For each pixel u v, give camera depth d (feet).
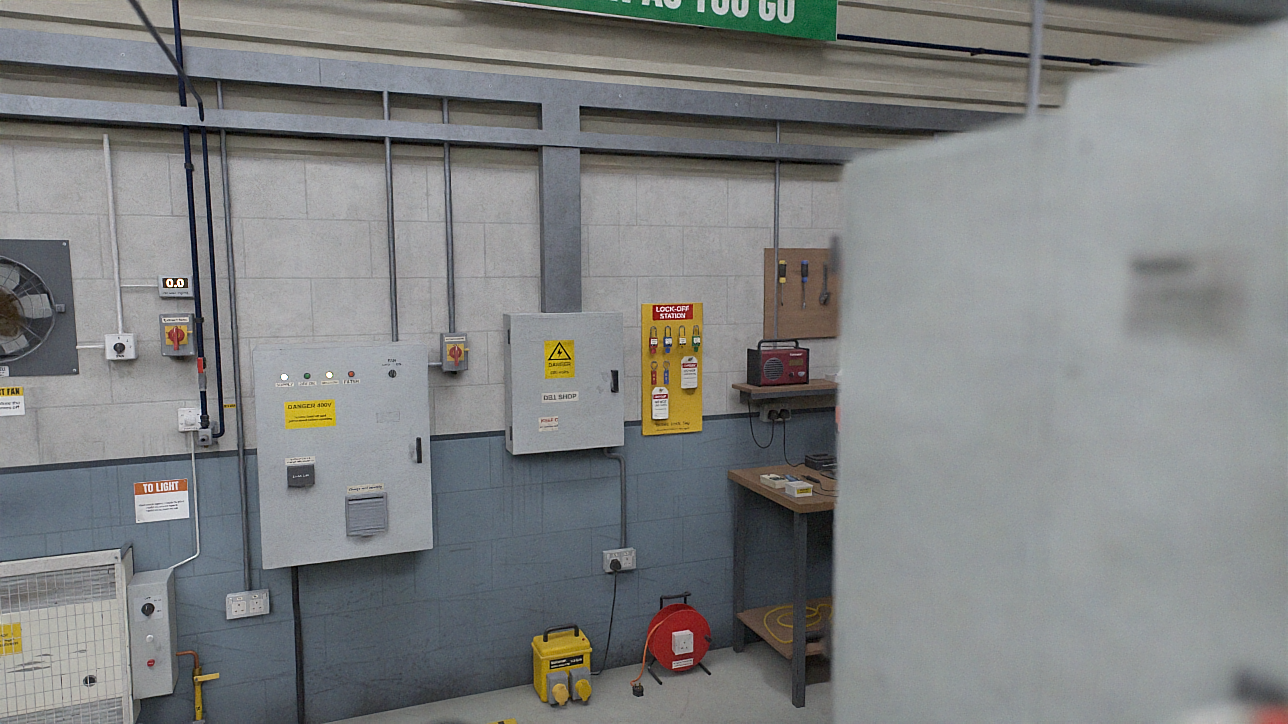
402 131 10.685
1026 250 3.072
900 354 3.750
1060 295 2.942
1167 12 5.159
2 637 9.379
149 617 10.029
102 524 10.196
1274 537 2.333
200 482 10.523
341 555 10.406
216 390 10.485
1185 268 2.523
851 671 4.213
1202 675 2.540
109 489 10.185
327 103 10.702
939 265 3.495
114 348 9.867
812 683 12.327
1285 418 2.293
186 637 10.644
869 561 4.031
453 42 11.171
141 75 9.870
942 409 3.514
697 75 12.381
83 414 10.016
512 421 11.390
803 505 11.238
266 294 10.579
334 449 10.254
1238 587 2.429
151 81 9.958
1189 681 2.578
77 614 9.599
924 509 3.647
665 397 12.544
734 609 13.276
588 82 11.531
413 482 10.631
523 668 12.279
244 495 10.648
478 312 11.541
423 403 10.579
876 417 3.931
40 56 9.345
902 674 3.840
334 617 11.256
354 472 10.364
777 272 13.065
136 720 10.541
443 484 11.599
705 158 12.591
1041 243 3.008
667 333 12.539
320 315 10.825
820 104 12.852
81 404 9.999
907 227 3.672
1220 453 2.456
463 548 11.787
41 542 9.997
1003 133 3.152
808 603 13.596
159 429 10.308
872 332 3.932
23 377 9.776
